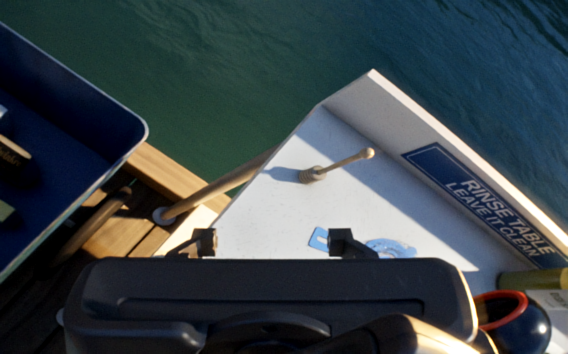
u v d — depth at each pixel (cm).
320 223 47.2
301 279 22.0
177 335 17.3
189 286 21.6
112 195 94.8
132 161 116.4
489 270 56.3
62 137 96.1
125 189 100.3
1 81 90.1
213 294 21.0
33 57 73.2
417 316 19.5
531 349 36.2
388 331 11.5
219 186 82.3
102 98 74.4
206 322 19.1
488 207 52.9
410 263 23.0
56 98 83.6
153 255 96.1
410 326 11.3
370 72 44.5
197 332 18.3
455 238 55.2
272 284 21.7
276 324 17.8
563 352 58.9
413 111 45.5
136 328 17.6
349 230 27.8
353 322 19.0
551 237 51.6
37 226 88.5
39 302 107.6
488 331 37.6
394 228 51.3
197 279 22.1
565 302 48.6
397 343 10.9
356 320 19.4
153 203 128.7
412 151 51.1
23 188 89.5
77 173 95.3
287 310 20.2
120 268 22.9
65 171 94.3
